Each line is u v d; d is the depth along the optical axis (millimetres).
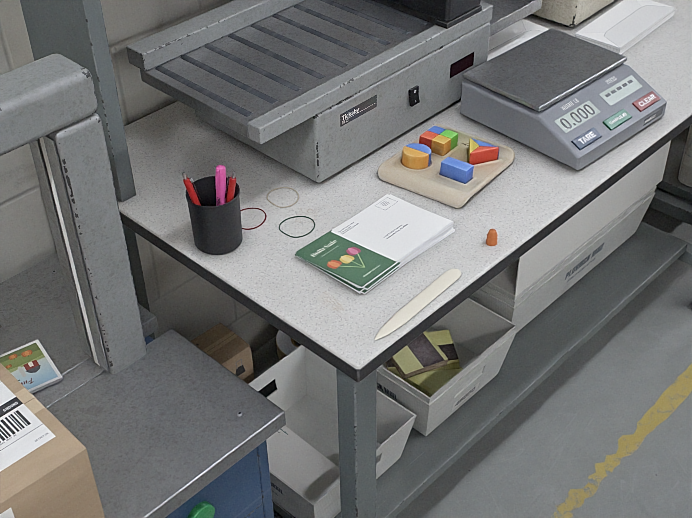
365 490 1649
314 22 1802
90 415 1453
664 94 1912
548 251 2253
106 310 1442
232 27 1766
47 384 1496
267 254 1548
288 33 1770
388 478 2054
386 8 1840
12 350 1553
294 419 2179
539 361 2312
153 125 1852
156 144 1801
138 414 1453
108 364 1506
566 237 2292
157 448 1402
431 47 1746
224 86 1624
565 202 1643
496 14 1991
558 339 2368
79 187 1306
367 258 1514
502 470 2317
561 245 2291
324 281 1495
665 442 2376
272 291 1479
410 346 2225
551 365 2301
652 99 1808
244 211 1637
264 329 2536
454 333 2326
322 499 1864
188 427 1432
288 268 1520
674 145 3020
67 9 1478
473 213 1623
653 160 2473
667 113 1858
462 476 2305
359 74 1634
